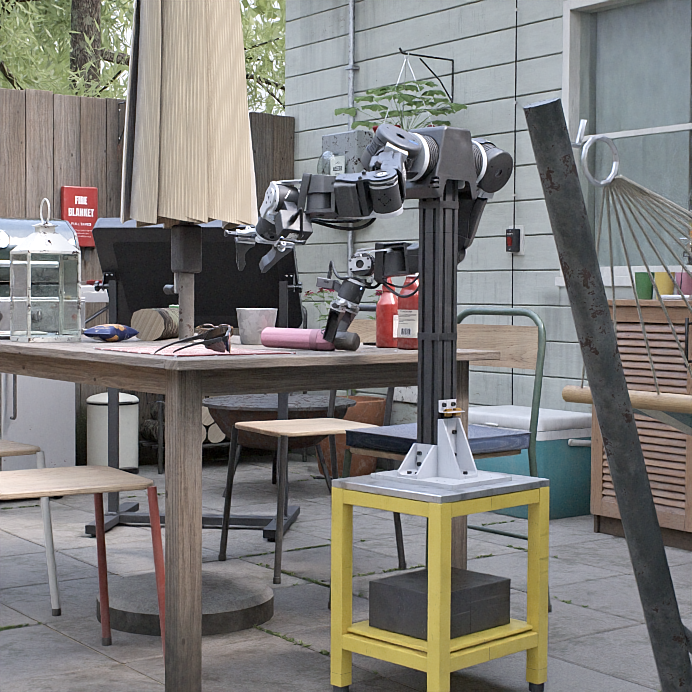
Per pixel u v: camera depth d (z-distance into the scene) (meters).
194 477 2.867
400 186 2.722
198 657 2.889
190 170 3.458
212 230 4.826
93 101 6.535
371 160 2.727
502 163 2.998
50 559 3.620
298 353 3.078
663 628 1.666
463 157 2.899
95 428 6.338
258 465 6.788
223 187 3.498
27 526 4.999
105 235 4.883
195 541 2.874
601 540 4.790
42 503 3.615
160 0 3.469
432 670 2.729
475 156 2.938
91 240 6.511
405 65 6.032
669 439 4.639
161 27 3.484
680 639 1.673
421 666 2.753
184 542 2.858
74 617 3.617
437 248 2.895
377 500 2.831
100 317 6.597
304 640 3.394
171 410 2.862
